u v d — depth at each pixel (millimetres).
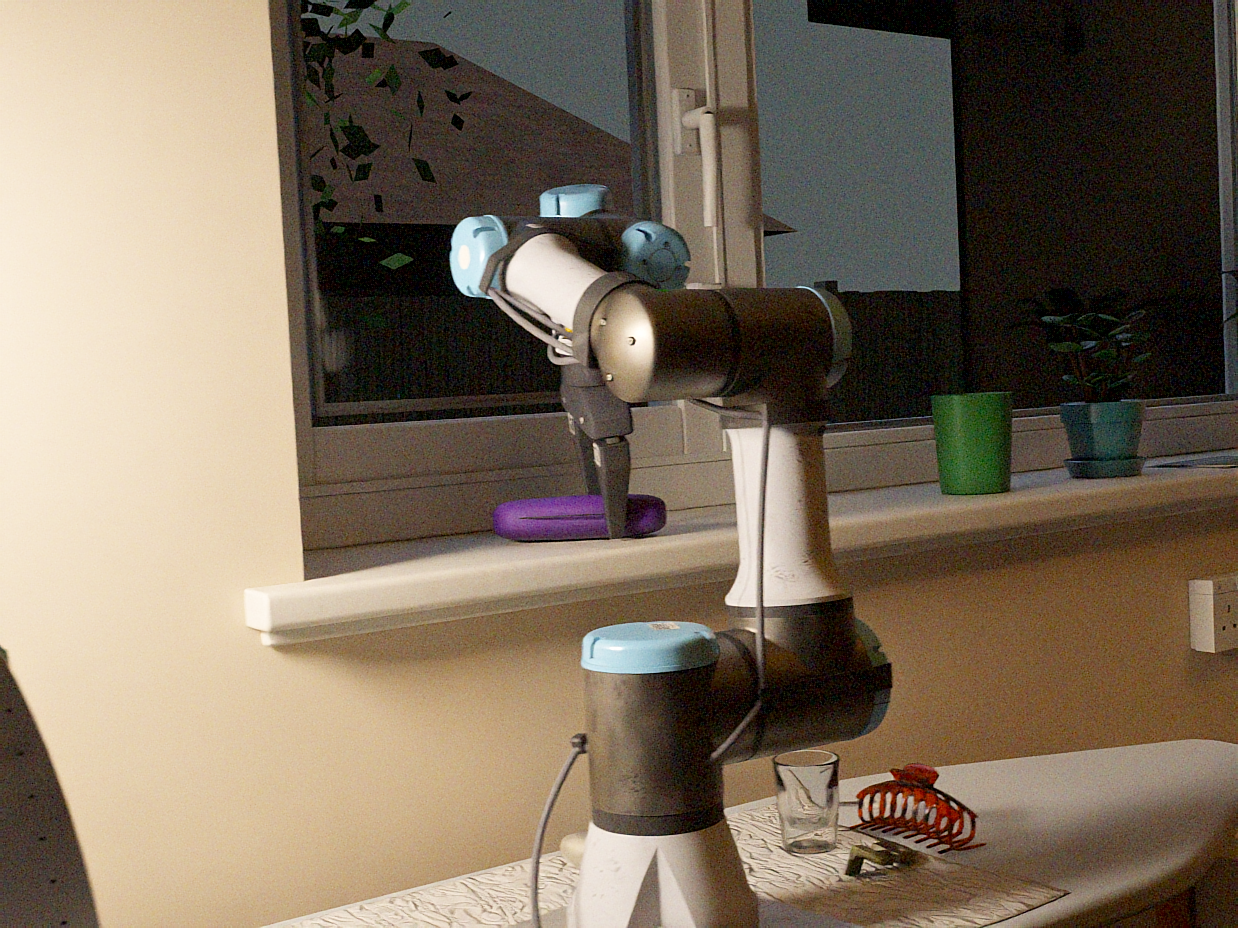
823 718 1051
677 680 987
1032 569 1696
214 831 1167
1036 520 1632
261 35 1182
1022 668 1688
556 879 1197
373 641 1241
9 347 1079
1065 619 1729
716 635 1049
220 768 1169
